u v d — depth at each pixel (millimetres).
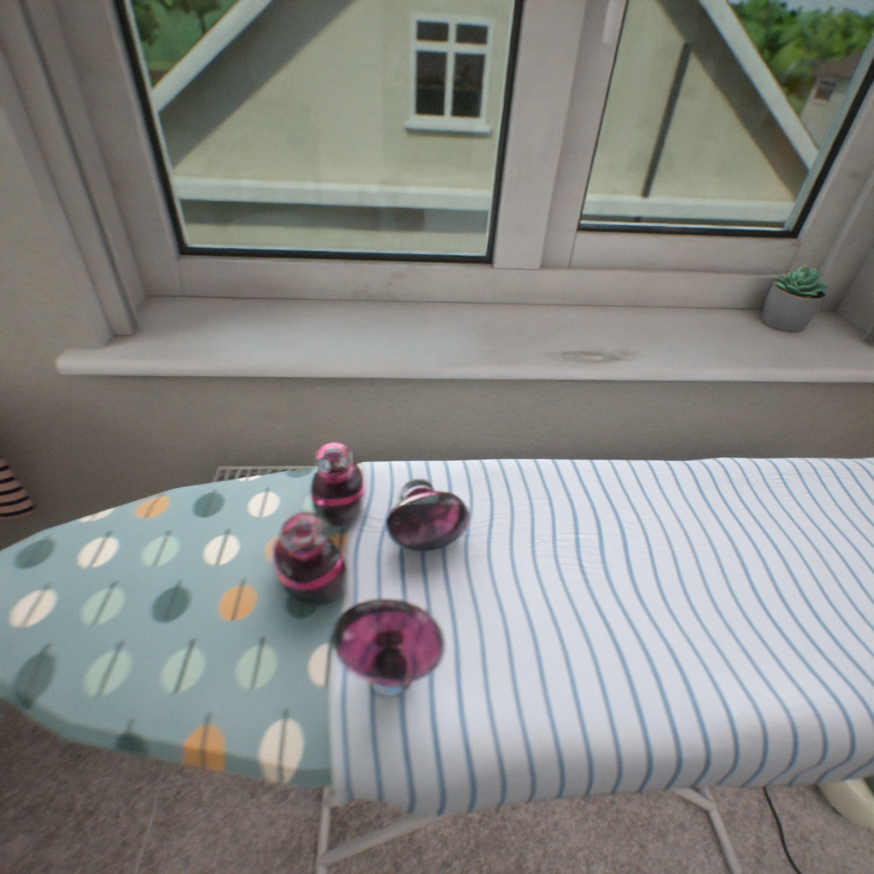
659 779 430
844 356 840
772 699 445
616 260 905
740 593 531
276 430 846
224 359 731
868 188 842
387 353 768
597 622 496
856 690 456
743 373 793
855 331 915
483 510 601
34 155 600
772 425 913
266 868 1032
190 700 422
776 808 1160
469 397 831
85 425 815
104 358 716
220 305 859
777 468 685
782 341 869
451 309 895
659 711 435
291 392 802
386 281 882
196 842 1058
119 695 423
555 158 778
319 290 884
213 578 512
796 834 1124
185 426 829
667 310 940
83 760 1159
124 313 744
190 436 842
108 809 1092
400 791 400
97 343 728
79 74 676
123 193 769
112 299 730
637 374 780
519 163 779
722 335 874
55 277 666
